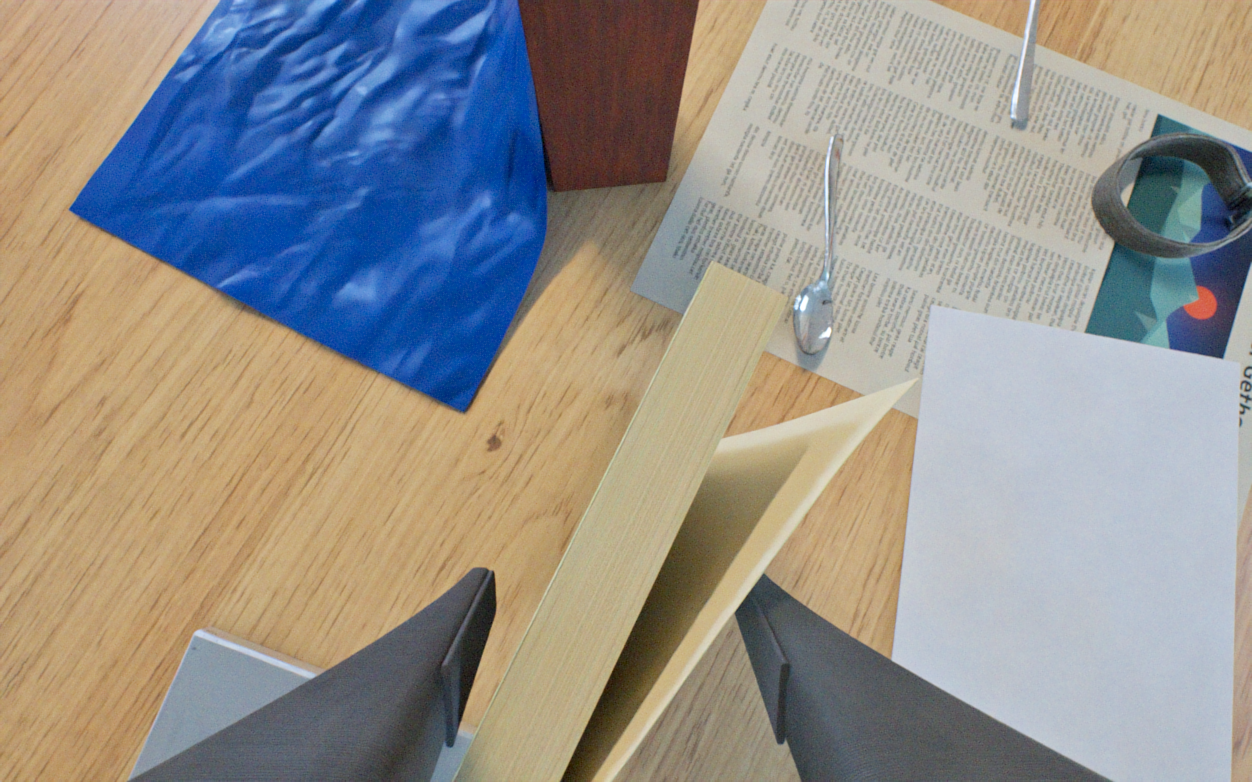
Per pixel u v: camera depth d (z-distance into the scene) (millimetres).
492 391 256
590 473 251
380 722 66
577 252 267
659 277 266
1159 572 249
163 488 247
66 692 234
